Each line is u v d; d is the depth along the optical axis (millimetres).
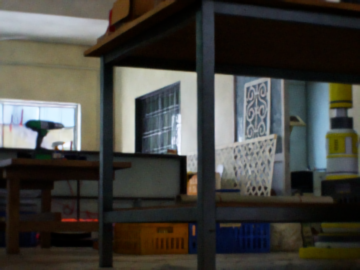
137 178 8936
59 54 13799
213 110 2419
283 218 2479
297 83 15505
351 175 4035
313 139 15296
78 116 13893
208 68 2426
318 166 15111
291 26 2799
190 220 2458
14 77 13469
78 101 13849
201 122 2407
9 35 13251
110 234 3165
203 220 2374
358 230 4003
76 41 13710
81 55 13945
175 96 12257
